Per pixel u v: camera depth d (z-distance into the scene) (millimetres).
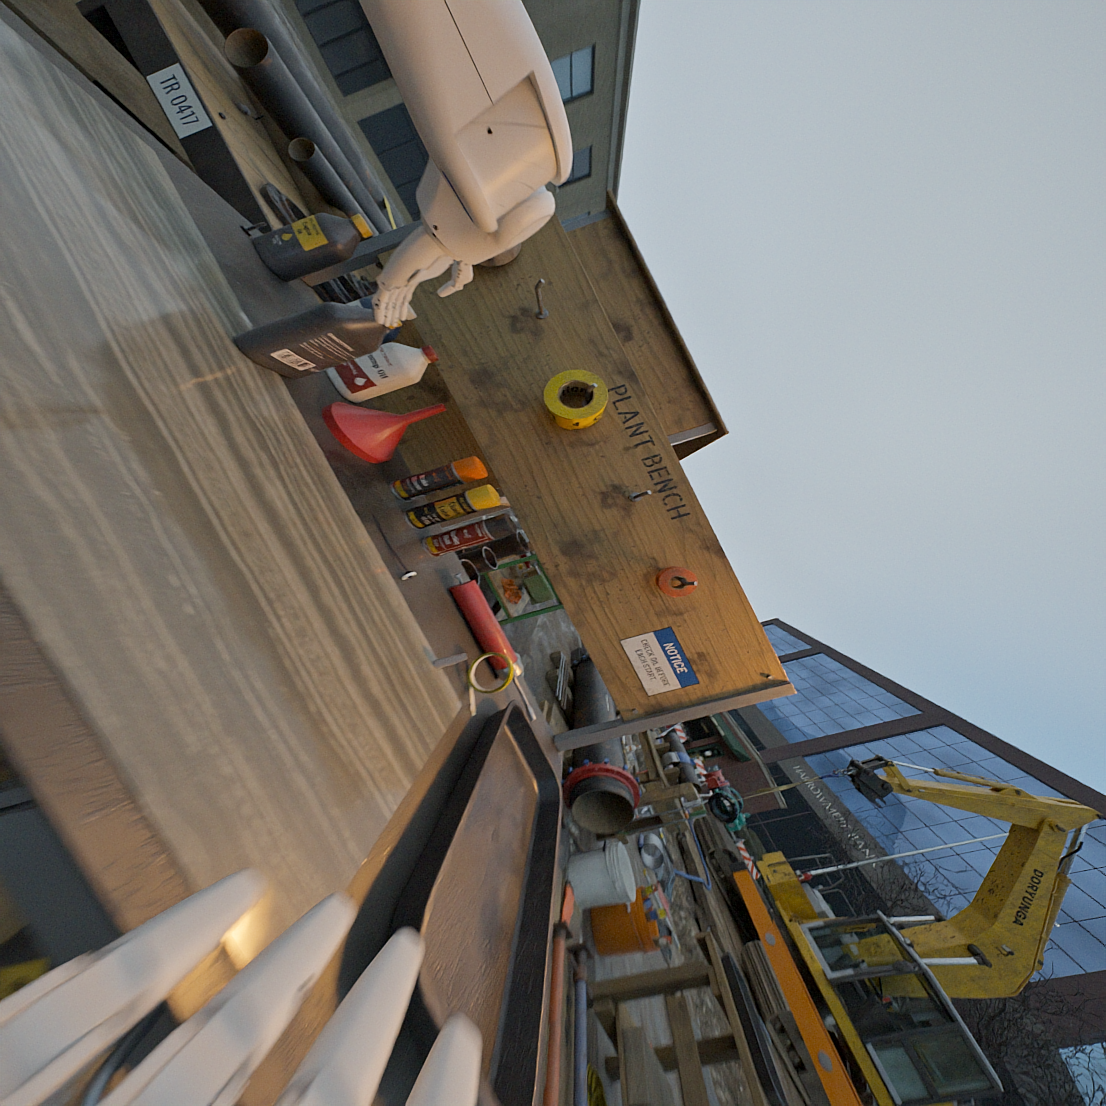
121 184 408
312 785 287
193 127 983
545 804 598
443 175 263
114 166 412
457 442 963
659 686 797
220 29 1163
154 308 368
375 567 505
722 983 1426
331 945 66
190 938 55
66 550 220
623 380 745
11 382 234
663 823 2381
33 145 330
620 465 760
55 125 363
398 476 729
